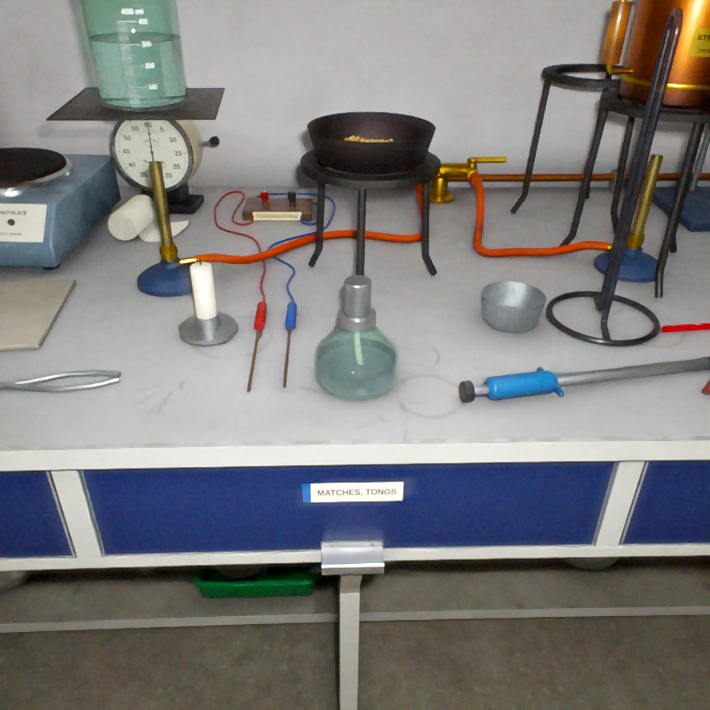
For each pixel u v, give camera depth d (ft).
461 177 3.502
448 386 1.970
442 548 2.076
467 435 1.775
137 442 1.733
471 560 4.137
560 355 2.128
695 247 2.904
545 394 1.942
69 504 1.907
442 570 4.068
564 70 3.027
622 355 2.133
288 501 1.940
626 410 1.881
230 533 2.001
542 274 2.651
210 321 2.164
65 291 2.423
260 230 3.015
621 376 1.975
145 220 2.925
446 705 3.756
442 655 4.015
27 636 4.098
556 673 3.931
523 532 2.048
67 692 3.800
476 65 3.313
